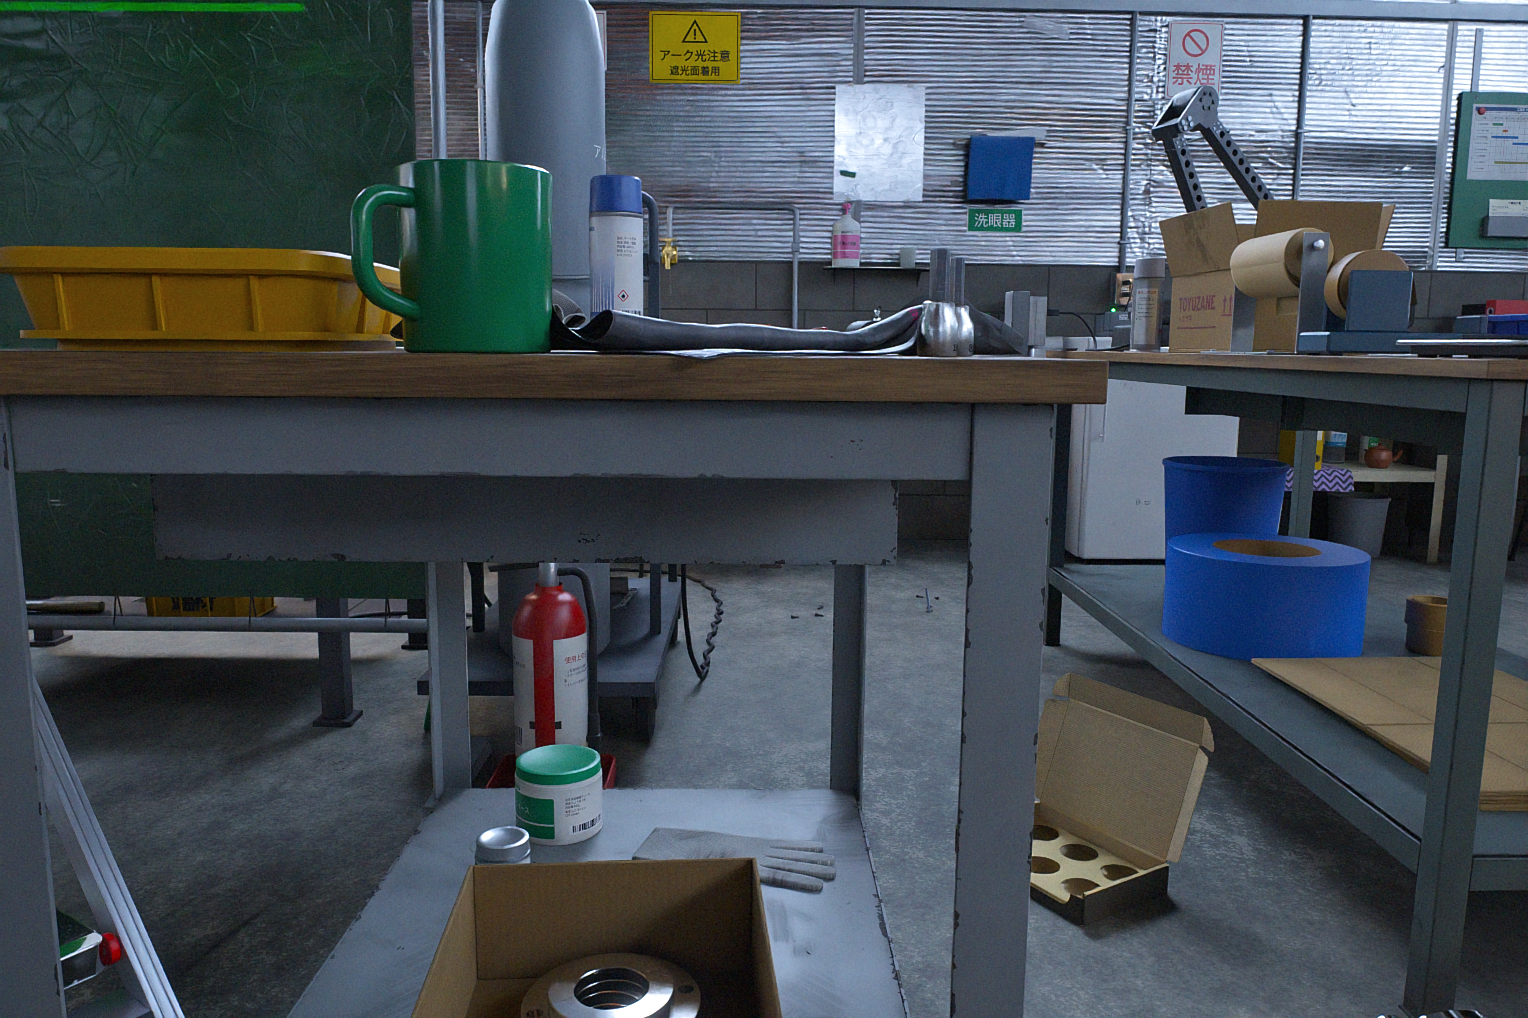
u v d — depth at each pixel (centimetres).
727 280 464.4
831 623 334.6
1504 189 461.6
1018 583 57.8
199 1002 138.9
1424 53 454.7
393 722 243.3
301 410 56.4
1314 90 456.4
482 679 220.5
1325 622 213.2
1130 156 457.0
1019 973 61.1
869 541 77.8
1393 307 165.8
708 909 104.7
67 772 118.4
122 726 238.3
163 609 241.4
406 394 53.9
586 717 201.6
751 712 252.7
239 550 77.3
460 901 96.1
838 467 57.2
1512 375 122.0
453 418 56.5
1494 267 468.2
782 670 285.7
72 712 246.8
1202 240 216.4
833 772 152.3
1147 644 232.2
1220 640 219.5
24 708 58.1
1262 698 193.3
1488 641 128.7
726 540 77.7
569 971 97.5
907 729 242.4
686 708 255.0
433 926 115.0
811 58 451.7
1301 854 183.4
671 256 452.7
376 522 77.1
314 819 193.2
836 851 133.3
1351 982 145.9
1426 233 465.7
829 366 54.0
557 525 77.3
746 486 77.1
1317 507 482.6
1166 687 274.2
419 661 290.1
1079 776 186.7
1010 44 452.0
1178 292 232.8
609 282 135.7
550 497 77.0
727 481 77.1
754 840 134.7
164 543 77.1
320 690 264.9
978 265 465.0
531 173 56.8
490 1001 100.6
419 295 56.5
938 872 176.3
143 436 56.4
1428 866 135.0
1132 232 463.9
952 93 454.5
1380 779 156.9
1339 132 459.0
